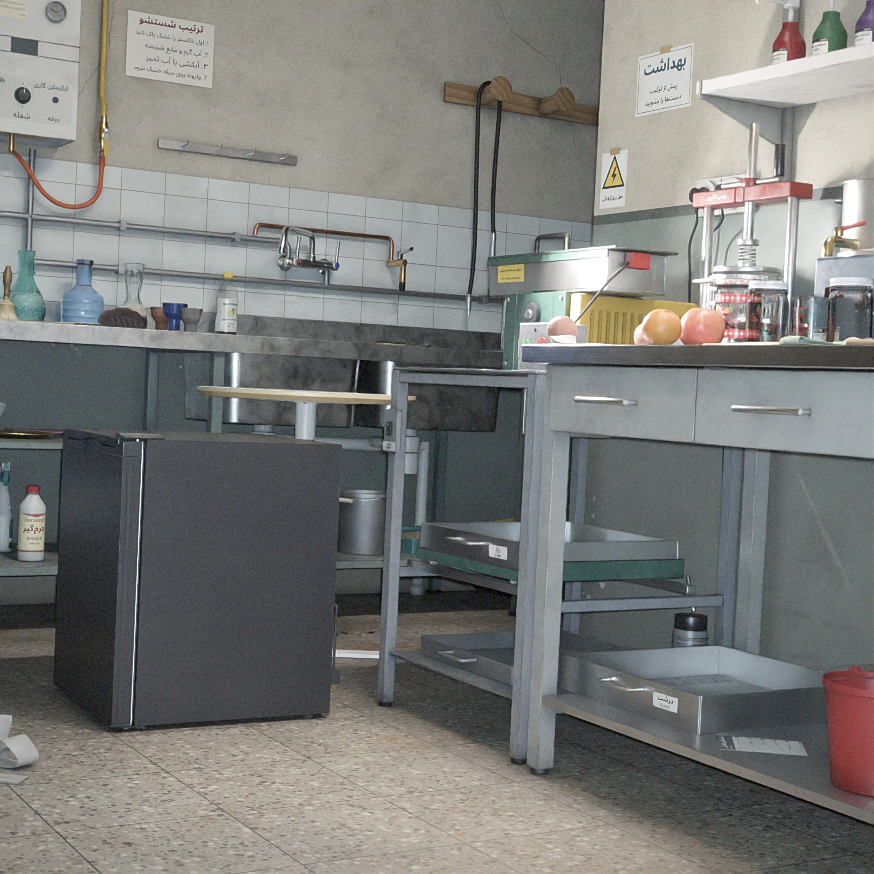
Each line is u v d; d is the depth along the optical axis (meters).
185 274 5.029
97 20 4.875
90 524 3.350
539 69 5.746
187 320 4.546
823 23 3.017
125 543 3.170
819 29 3.015
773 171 3.005
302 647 3.377
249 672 3.318
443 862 2.422
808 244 3.223
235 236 5.107
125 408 4.989
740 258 3.071
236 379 4.590
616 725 2.781
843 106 3.147
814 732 2.775
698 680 3.330
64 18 4.630
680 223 3.588
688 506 3.537
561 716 3.556
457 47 5.559
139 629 3.193
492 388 5.057
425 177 5.519
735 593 3.392
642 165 3.718
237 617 3.298
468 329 5.639
